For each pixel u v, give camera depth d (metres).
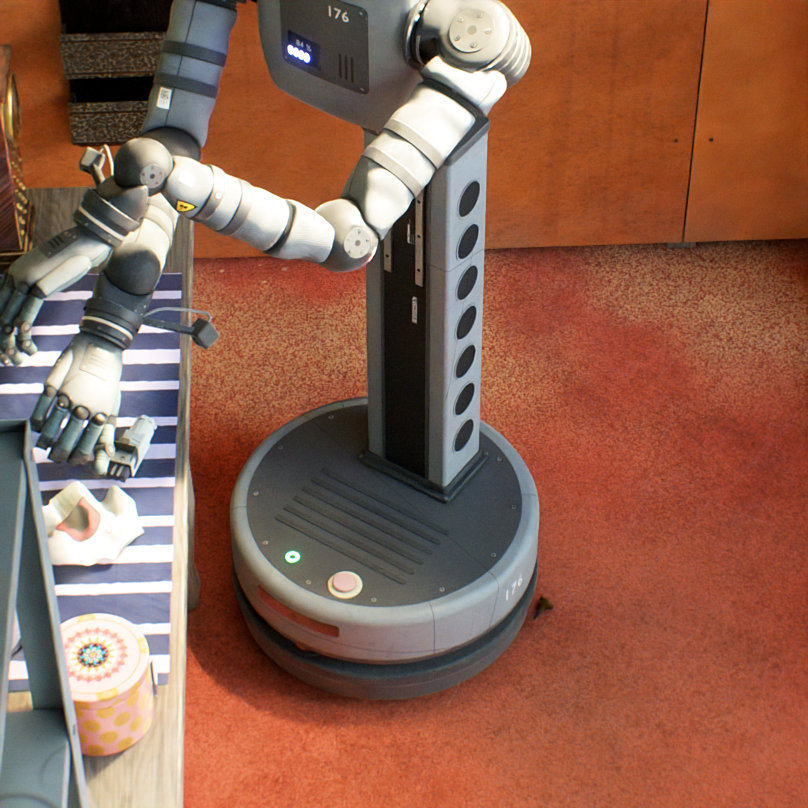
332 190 4.037
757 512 3.737
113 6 3.726
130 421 2.780
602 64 3.894
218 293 4.087
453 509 3.438
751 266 4.159
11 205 2.902
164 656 2.528
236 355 3.977
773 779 3.366
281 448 3.521
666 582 3.629
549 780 3.359
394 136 2.656
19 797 1.847
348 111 2.816
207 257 4.121
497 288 4.107
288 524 3.410
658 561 3.659
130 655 2.410
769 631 3.562
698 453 3.828
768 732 3.426
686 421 3.880
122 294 2.617
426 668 3.380
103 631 2.431
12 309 2.491
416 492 3.461
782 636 3.555
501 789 3.346
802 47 3.898
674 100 3.955
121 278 2.614
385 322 3.294
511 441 3.841
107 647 2.416
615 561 3.658
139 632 2.431
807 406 3.909
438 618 3.306
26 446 1.670
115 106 3.802
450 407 3.343
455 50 2.664
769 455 3.827
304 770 3.365
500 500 3.452
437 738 3.409
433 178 3.063
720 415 3.891
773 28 3.867
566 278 4.129
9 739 1.887
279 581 3.336
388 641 3.316
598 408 3.899
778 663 3.518
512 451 3.527
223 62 2.849
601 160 4.032
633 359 3.984
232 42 3.813
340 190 4.039
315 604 3.308
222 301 4.073
